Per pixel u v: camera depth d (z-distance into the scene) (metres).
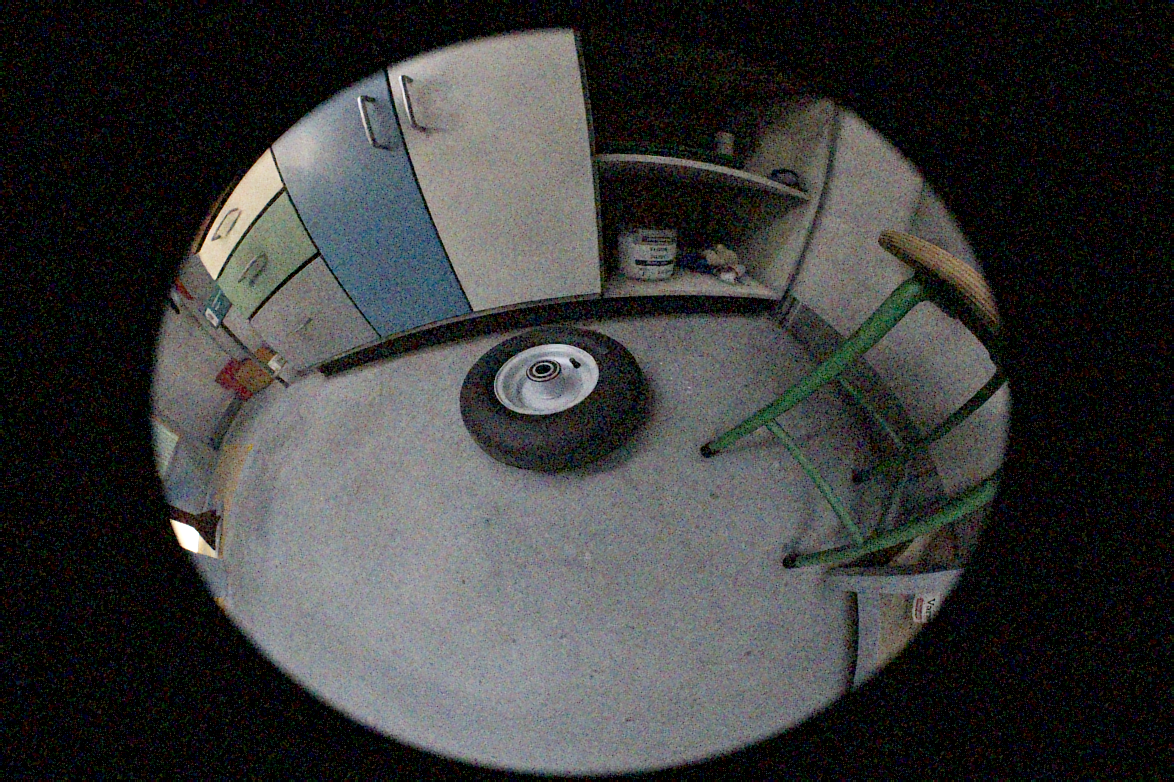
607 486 0.355
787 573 0.208
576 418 0.296
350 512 0.327
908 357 0.191
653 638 0.187
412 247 0.339
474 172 0.233
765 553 0.242
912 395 0.191
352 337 0.500
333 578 0.218
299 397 0.637
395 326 0.510
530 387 0.408
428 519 0.329
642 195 0.636
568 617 0.223
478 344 0.637
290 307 0.330
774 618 0.162
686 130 0.342
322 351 0.507
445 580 0.258
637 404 0.330
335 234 0.239
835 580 0.151
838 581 0.144
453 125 0.133
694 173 0.325
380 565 0.261
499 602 0.239
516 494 0.357
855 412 0.363
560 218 0.346
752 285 0.562
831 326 0.400
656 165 0.283
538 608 0.234
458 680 0.127
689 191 0.598
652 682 0.130
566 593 0.249
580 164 0.246
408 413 0.493
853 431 0.335
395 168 0.174
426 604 0.224
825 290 0.379
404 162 0.170
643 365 0.518
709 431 0.396
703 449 0.362
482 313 0.551
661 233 0.440
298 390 0.679
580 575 0.267
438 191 0.249
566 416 0.299
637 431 0.413
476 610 0.227
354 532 0.298
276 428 0.528
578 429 0.290
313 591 0.179
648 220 0.740
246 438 0.519
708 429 0.399
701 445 0.381
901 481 0.121
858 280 0.264
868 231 0.166
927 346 0.136
